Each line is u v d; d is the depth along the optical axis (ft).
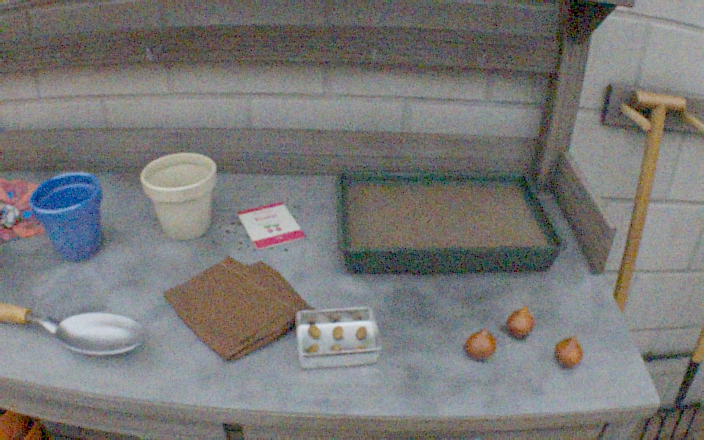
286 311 2.413
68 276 2.580
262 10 3.085
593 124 3.406
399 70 3.266
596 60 3.172
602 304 2.493
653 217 3.778
